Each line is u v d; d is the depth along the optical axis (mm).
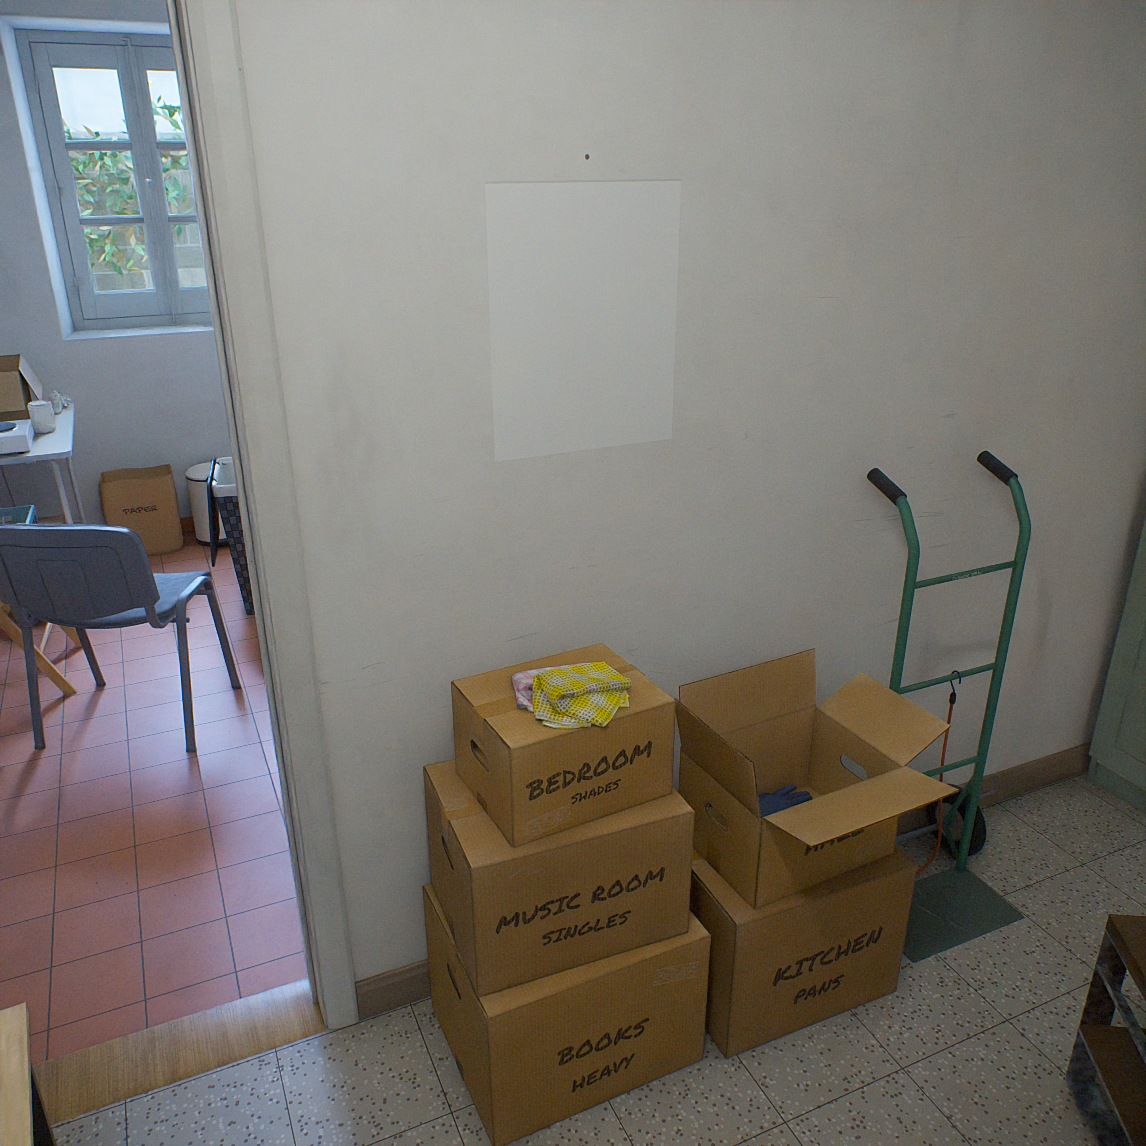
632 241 1804
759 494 2141
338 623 1833
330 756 1928
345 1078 2047
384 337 1678
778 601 2278
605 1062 1947
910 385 2210
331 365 1658
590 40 1644
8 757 3152
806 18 1790
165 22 4239
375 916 2117
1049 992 2251
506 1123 1884
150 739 3247
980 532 2482
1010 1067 2066
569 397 1864
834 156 1918
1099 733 2918
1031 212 2176
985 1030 2153
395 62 1532
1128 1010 1802
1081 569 2707
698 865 2104
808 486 2191
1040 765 2944
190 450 4911
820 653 2398
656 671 2200
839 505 2250
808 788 2352
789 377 2062
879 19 1852
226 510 3895
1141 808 2868
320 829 1959
